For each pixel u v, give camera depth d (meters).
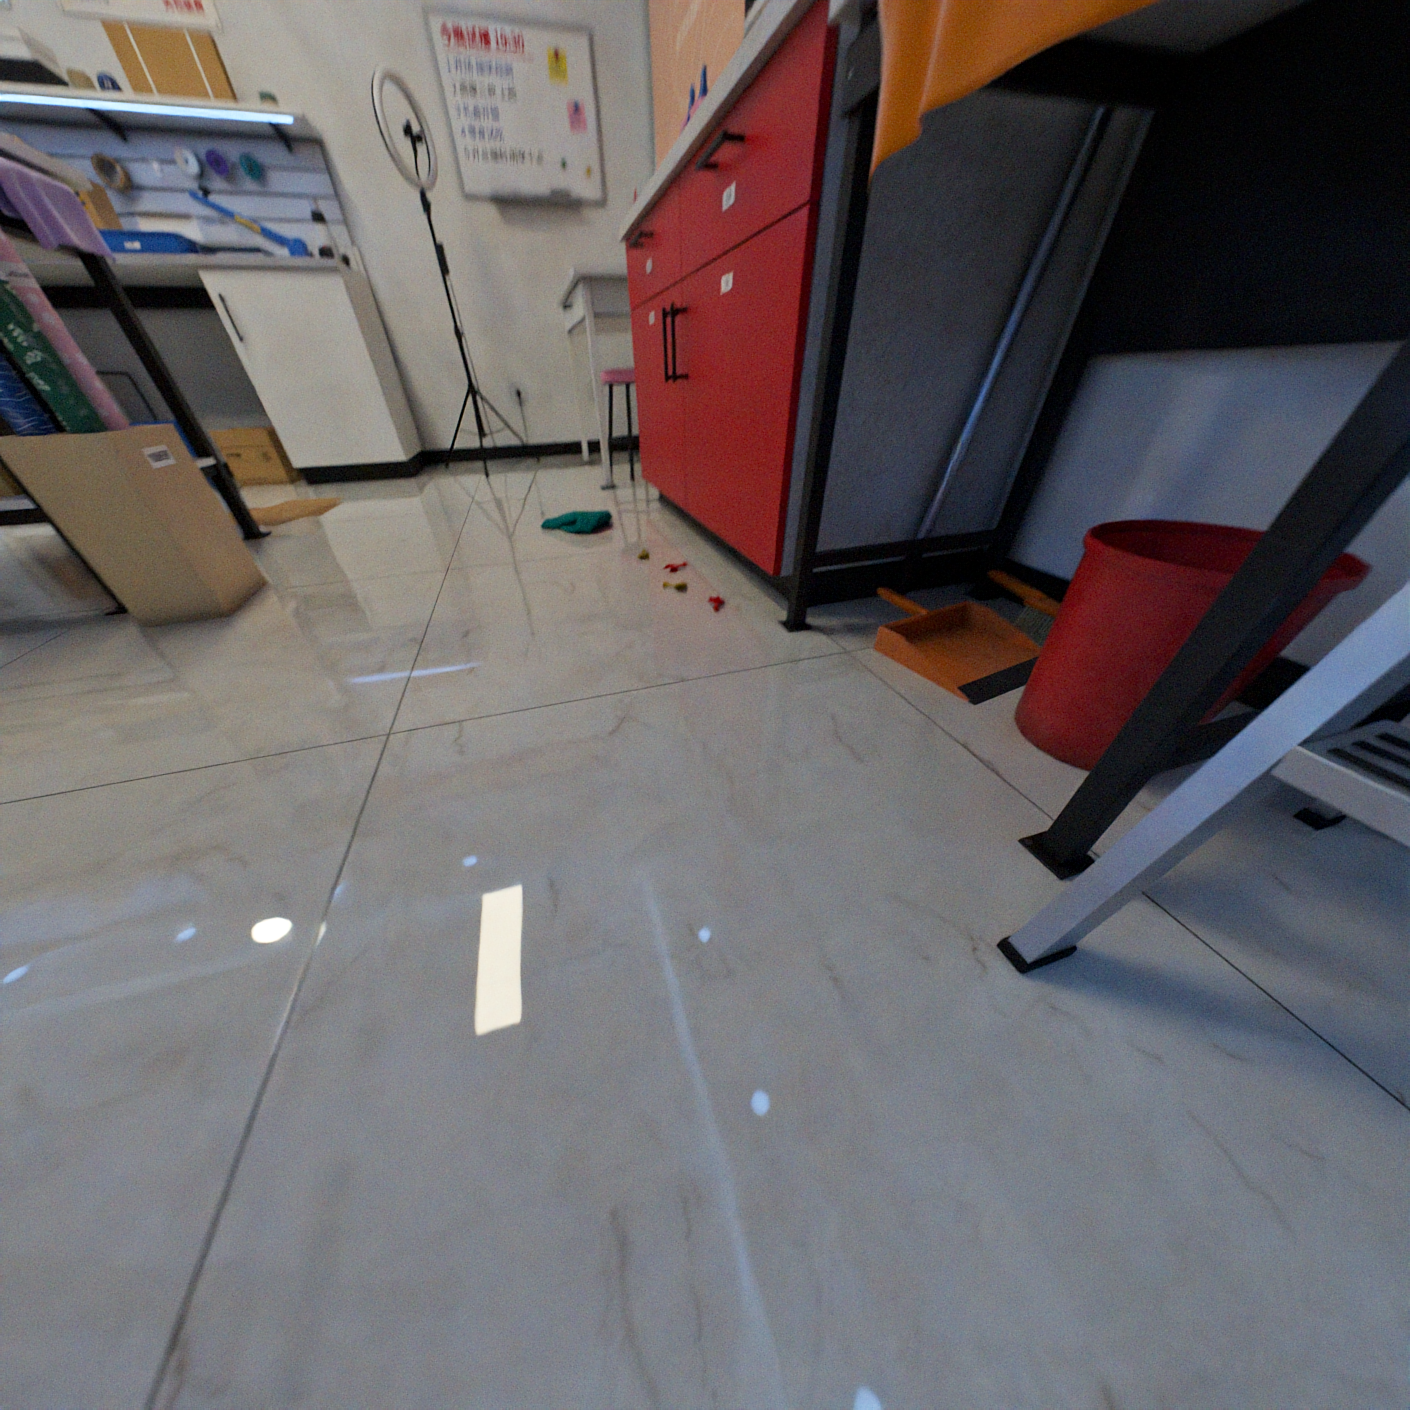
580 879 0.481
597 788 0.588
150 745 0.683
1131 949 0.410
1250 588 0.306
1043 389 0.877
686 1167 0.304
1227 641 0.322
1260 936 0.416
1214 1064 0.341
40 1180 0.307
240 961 0.421
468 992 0.395
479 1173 0.304
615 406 3.106
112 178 2.054
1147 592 0.467
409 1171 0.306
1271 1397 0.231
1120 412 0.771
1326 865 0.472
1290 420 0.602
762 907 0.451
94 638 0.988
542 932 0.436
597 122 2.358
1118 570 0.486
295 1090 0.343
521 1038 0.366
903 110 0.386
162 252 1.883
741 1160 0.306
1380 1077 0.333
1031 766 0.600
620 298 1.815
